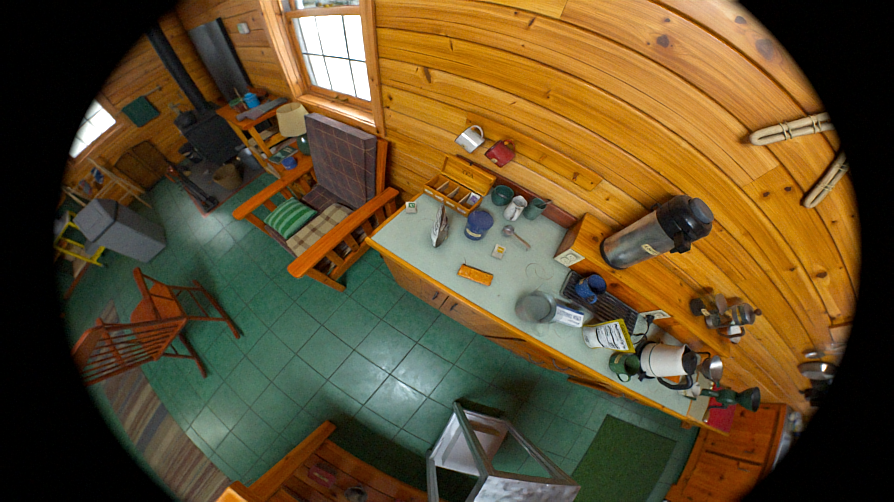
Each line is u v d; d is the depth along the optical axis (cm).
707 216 35.7
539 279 76.2
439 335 144.3
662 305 62.7
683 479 86.9
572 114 50.4
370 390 120.3
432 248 75.7
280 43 70.4
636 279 65.9
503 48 42.9
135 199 140.7
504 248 79.0
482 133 67.6
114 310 88.2
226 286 131.1
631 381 62.1
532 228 86.2
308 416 104.1
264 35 65.3
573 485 44.9
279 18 57.6
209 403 88.9
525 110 57.0
